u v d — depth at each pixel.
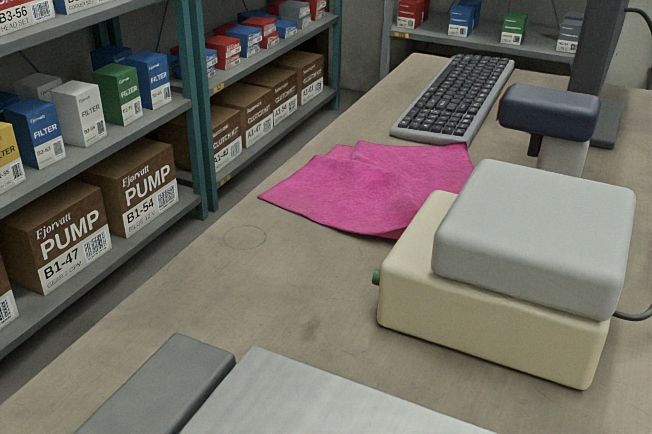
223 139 2.718
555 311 0.600
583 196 0.667
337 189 0.946
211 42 2.600
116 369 0.644
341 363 0.656
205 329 0.695
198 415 0.527
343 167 0.973
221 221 0.876
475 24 3.165
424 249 0.679
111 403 0.543
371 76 3.780
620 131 1.141
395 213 0.883
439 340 0.670
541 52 2.877
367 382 0.635
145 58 2.214
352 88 3.872
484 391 0.627
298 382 0.558
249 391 0.549
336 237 0.847
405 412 0.533
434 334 0.669
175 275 0.774
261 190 0.947
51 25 1.730
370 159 1.020
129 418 0.531
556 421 0.598
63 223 2.024
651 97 1.279
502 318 0.622
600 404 0.616
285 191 0.941
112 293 2.239
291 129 3.160
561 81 1.347
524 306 0.608
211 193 2.645
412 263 0.657
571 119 0.780
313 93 3.435
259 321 0.707
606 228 0.616
